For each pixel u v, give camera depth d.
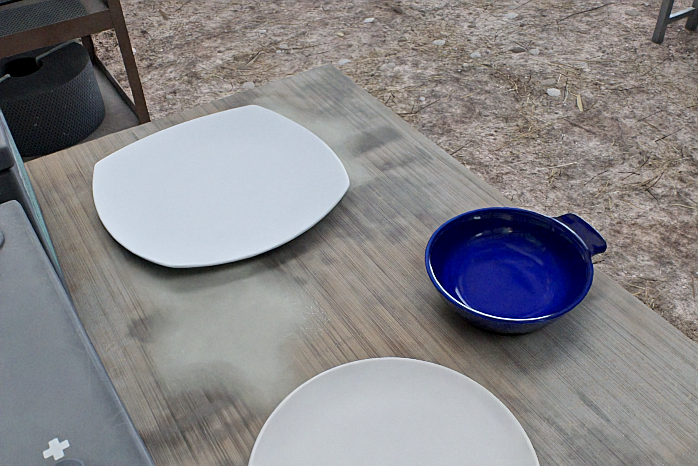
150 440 0.529
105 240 0.703
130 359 0.588
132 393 0.562
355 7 2.905
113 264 0.676
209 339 0.600
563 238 0.624
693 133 2.143
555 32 2.680
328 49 2.631
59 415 0.313
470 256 0.652
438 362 0.576
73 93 1.898
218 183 0.754
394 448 0.508
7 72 1.973
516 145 2.123
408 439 0.513
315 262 0.670
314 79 0.935
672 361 0.570
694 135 2.135
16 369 0.333
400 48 2.619
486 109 2.281
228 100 0.901
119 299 0.641
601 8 2.827
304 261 0.671
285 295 0.637
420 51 2.597
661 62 2.480
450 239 0.641
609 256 1.749
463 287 0.627
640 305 0.616
